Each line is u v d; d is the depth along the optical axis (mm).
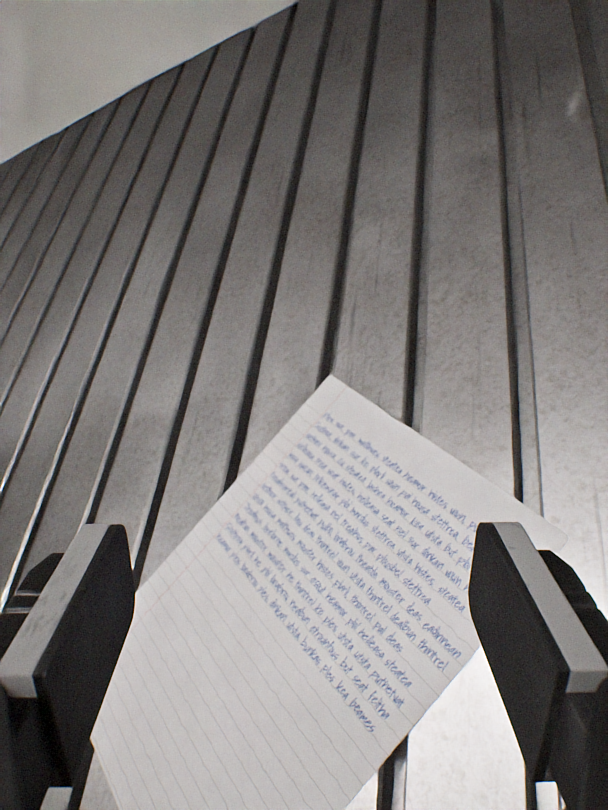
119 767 259
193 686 262
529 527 226
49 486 397
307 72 515
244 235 430
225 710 249
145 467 354
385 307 323
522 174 324
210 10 628
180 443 349
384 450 276
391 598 238
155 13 638
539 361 261
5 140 811
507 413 255
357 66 476
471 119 370
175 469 340
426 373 287
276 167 457
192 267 443
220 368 366
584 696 76
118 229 540
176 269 467
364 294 337
